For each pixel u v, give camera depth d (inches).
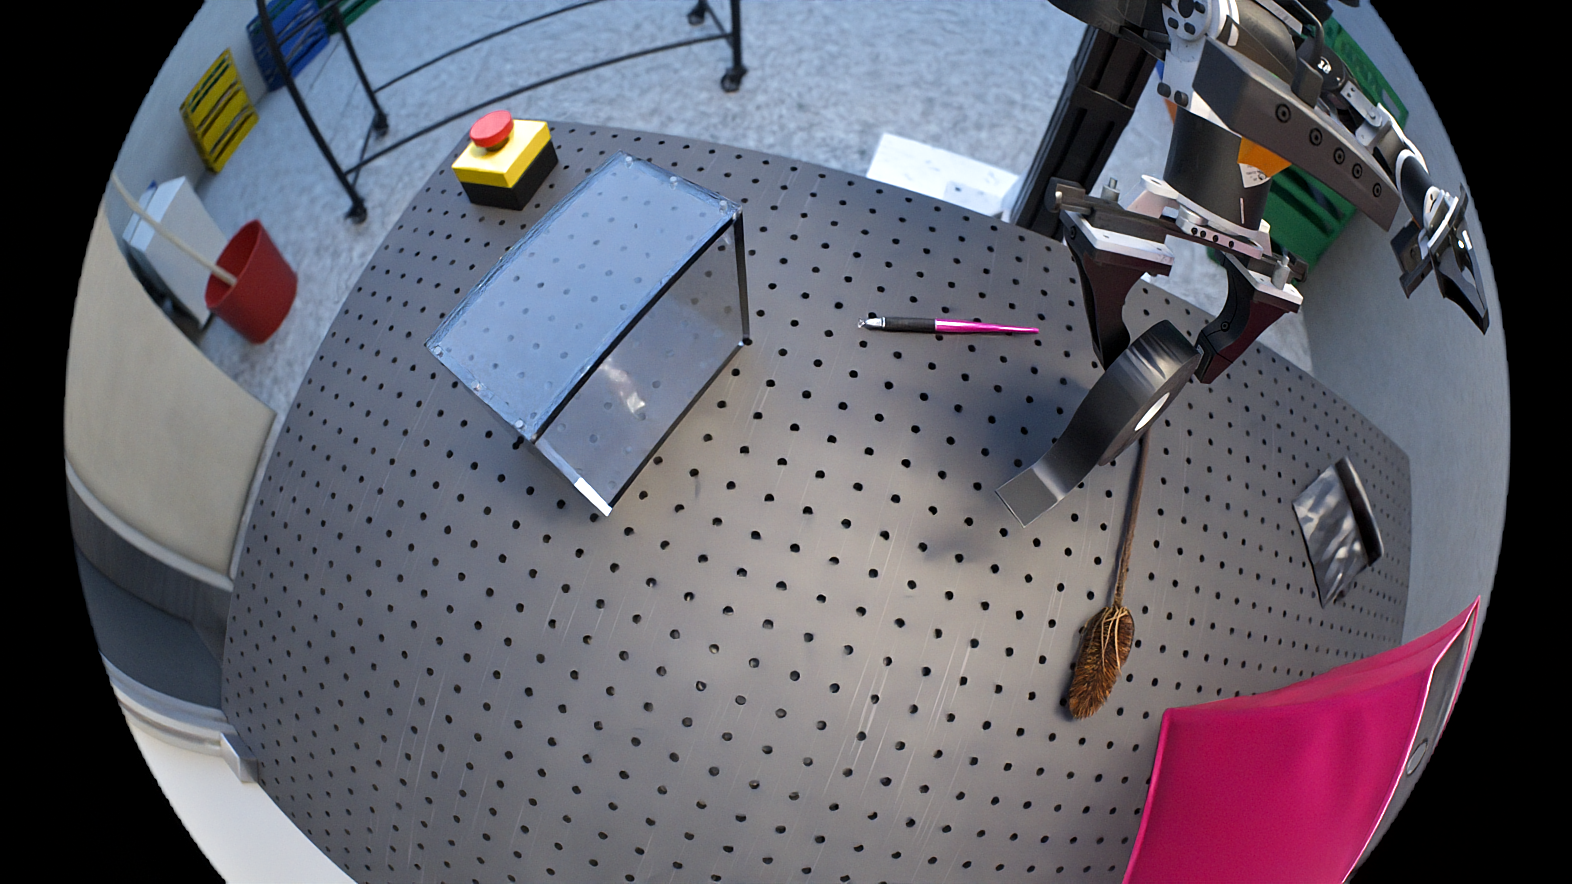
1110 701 13.25
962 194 30.61
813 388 16.43
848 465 15.65
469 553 14.48
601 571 14.48
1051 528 15.08
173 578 25.04
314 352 47.92
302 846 8.99
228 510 38.57
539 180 19.02
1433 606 17.50
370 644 13.25
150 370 23.34
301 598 13.49
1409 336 28.73
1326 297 47.21
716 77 61.88
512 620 13.89
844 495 15.36
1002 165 57.36
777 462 15.79
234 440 38.81
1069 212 9.42
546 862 11.35
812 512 15.20
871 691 13.54
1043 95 63.52
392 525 14.63
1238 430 16.29
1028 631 14.07
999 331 17.07
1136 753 12.59
